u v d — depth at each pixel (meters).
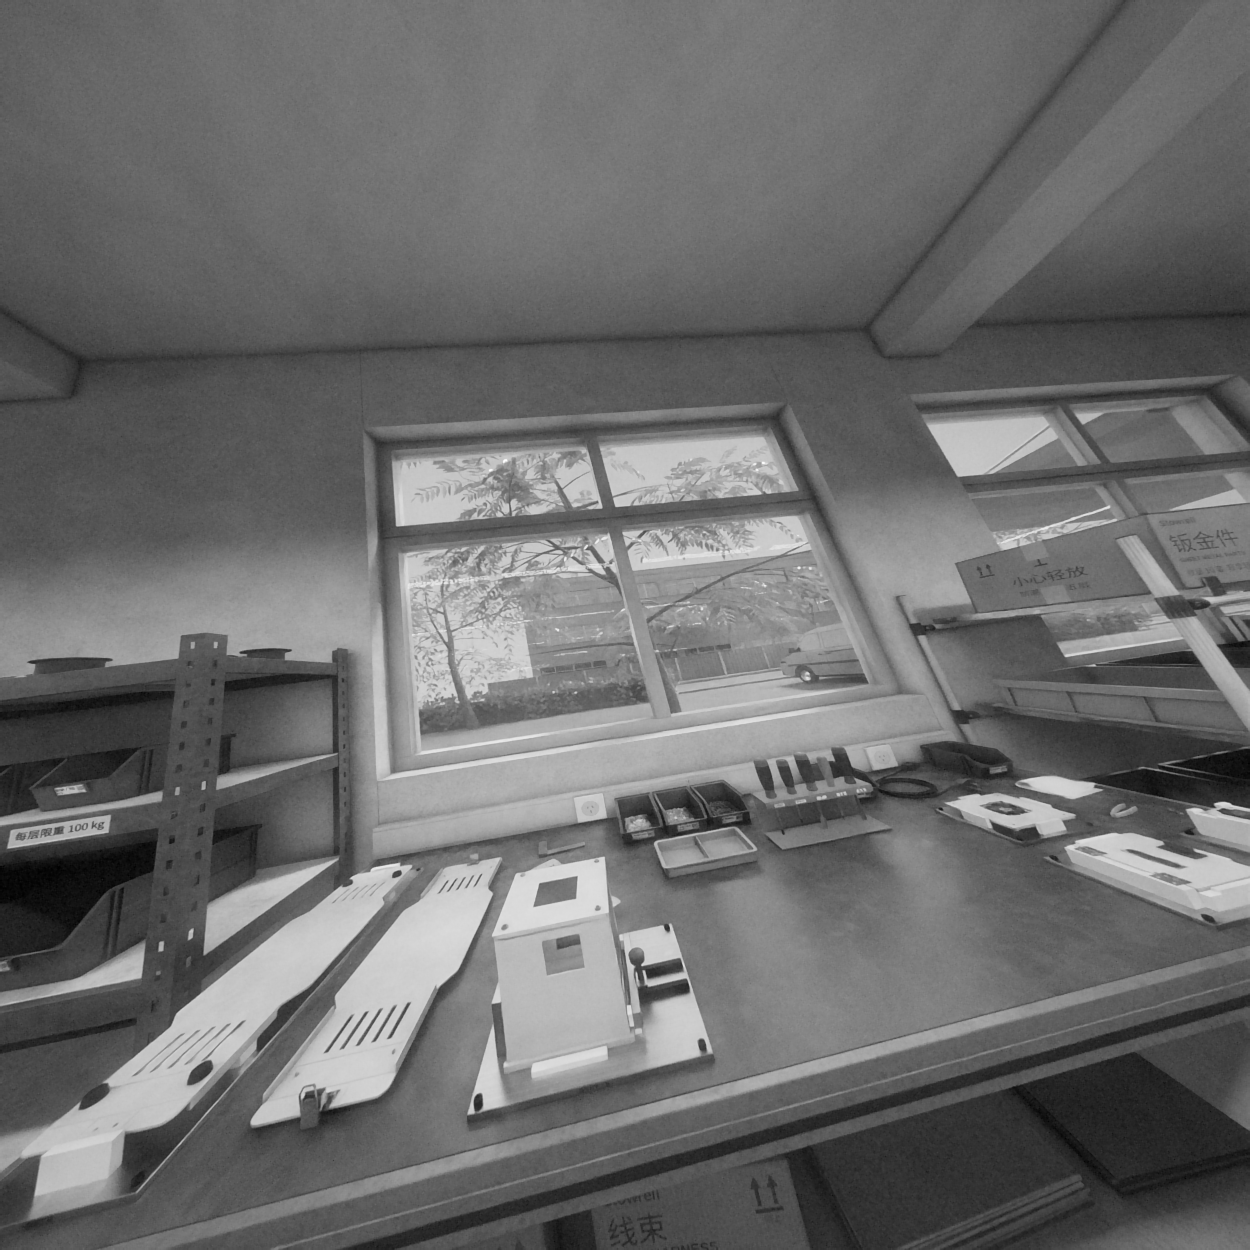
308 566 1.220
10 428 1.305
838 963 0.458
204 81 0.841
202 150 0.941
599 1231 0.516
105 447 1.306
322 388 1.446
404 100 0.906
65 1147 0.339
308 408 1.413
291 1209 0.298
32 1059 0.769
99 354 1.399
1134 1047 0.365
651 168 1.090
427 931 0.616
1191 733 0.781
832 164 1.137
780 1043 0.374
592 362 1.580
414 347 1.541
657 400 1.538
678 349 1.637
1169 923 0.450
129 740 1.032
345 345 1.493
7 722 1.026
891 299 1.613
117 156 0.932
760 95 0.977
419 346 1.540
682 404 1.540
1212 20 0.833
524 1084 0.362
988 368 1.729
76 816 0.611
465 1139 0.329
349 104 0.901
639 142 1.033
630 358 1.601
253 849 0.898
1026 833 0.669
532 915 0.437
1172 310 1.899
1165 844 0.547
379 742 1.089
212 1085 0.391
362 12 0.784
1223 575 0.736
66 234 1.060
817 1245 0.522
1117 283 1.695
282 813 1.002
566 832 0.966
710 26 0.860
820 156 1.115
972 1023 0.368
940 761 1.059
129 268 1.156
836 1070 0.345
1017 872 0.578
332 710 1.090
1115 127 0.997
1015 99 1.050
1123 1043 0.365
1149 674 0.999
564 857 0.830
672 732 1.167
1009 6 0.890
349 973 0.557
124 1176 0.331
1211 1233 0.488
